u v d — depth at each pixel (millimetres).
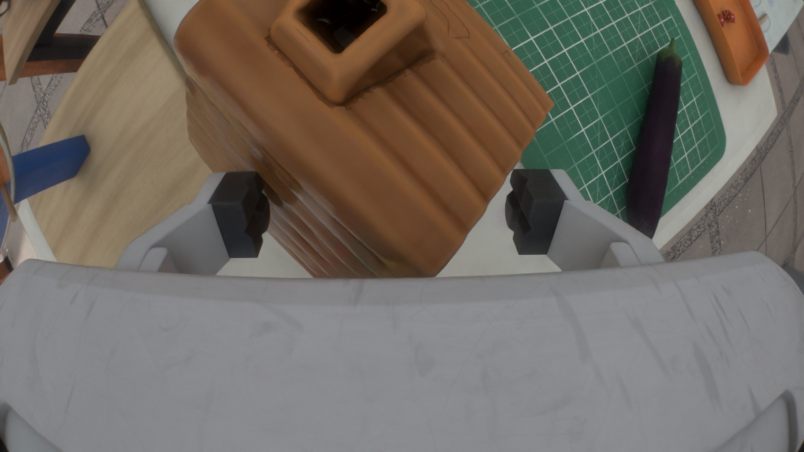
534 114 102
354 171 68
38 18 199
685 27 289
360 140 69
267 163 80
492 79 96
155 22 270
